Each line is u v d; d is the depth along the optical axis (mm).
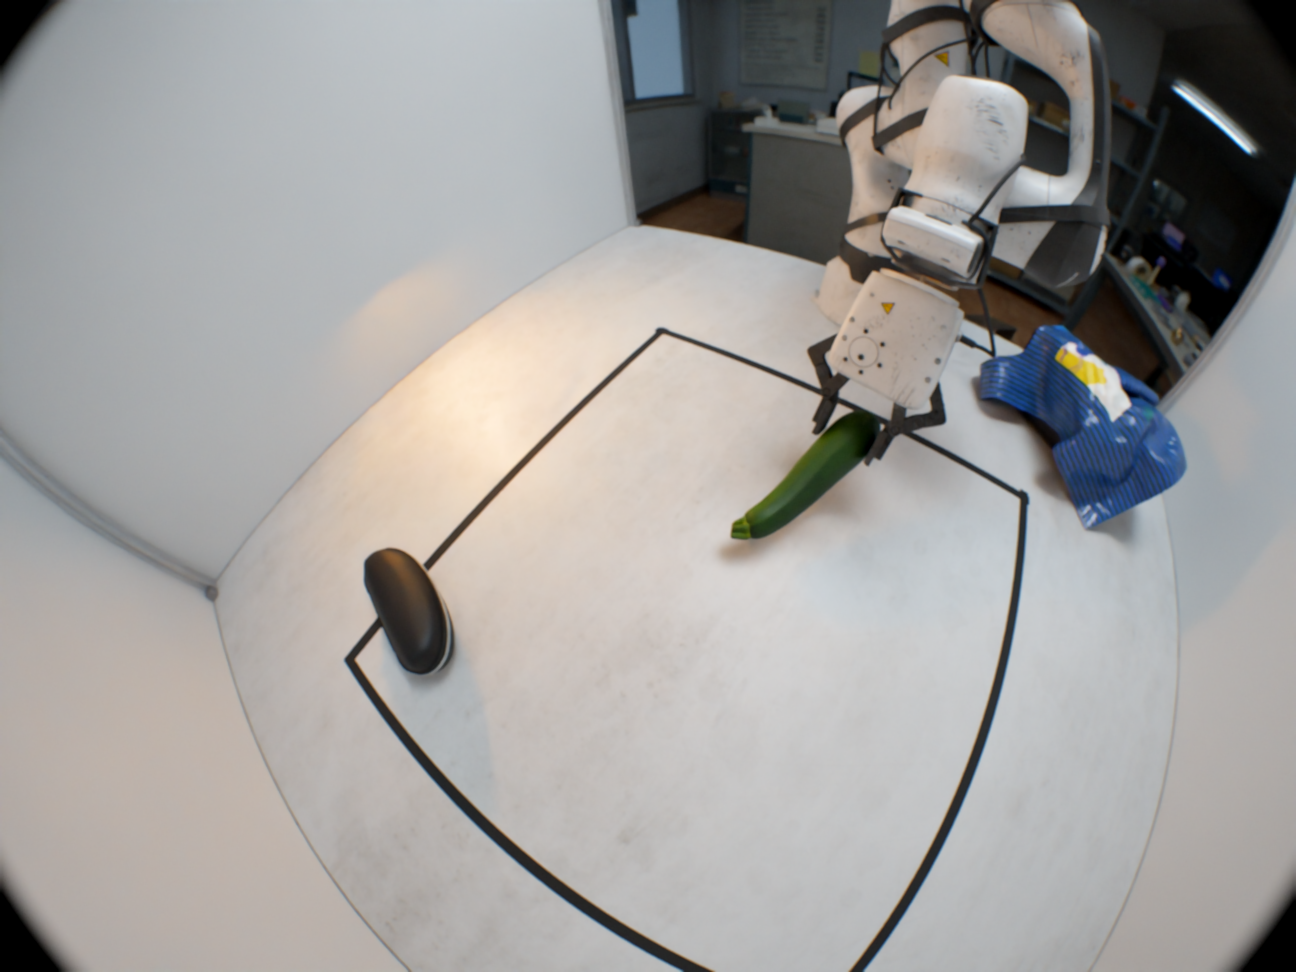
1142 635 230
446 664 317
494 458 482
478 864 222
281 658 333
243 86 156
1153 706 176
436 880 208
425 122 395
